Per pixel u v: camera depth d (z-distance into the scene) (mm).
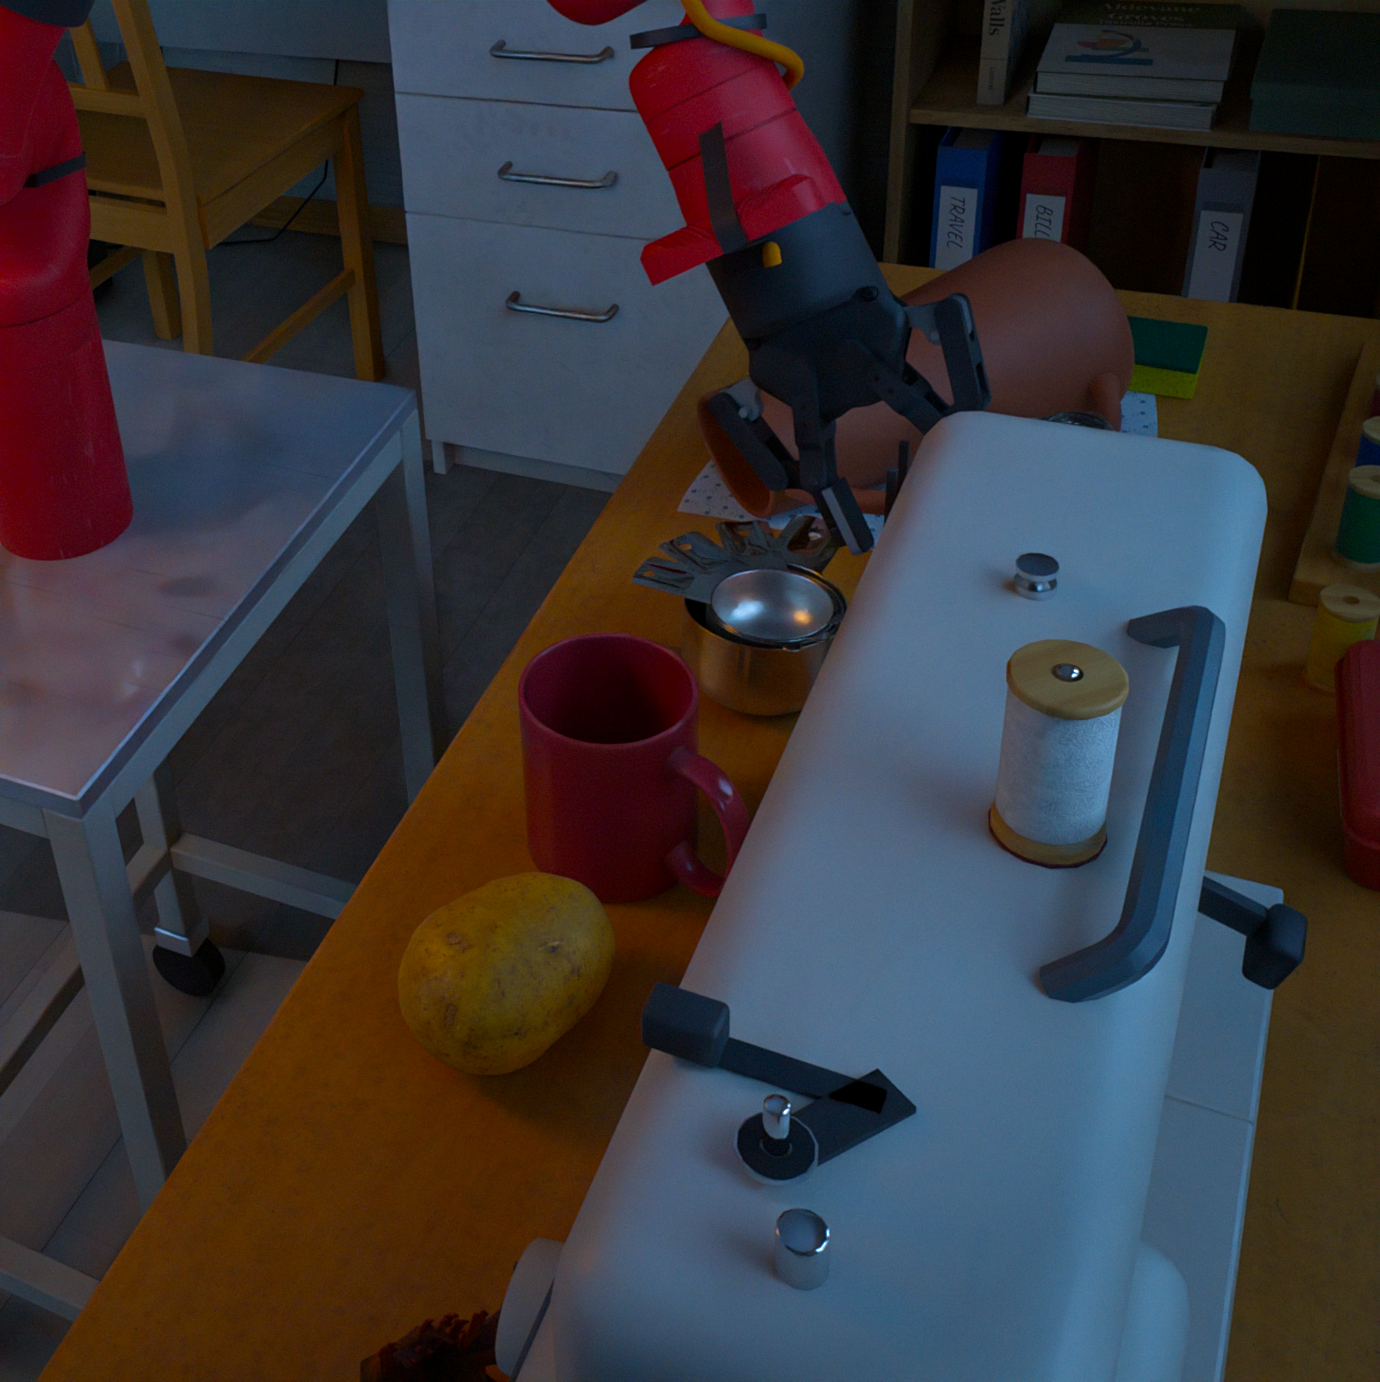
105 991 1062
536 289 2255
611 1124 751
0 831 2024
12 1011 1803
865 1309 364
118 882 1030
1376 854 786
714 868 861
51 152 1066
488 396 2378
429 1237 718
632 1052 779
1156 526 561
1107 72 2141
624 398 2271
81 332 1109
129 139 2483
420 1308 694
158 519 1195
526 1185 732
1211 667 483
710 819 888
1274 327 1191
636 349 2226
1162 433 1108
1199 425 1110
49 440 1125
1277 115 2073
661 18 1993
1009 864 456
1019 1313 359
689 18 896
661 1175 396
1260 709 901
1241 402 1125
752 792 900
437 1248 714
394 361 2793
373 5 2835
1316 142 2055
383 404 1280
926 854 462
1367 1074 723
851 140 2512
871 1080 406
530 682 857
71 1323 1510
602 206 2149
